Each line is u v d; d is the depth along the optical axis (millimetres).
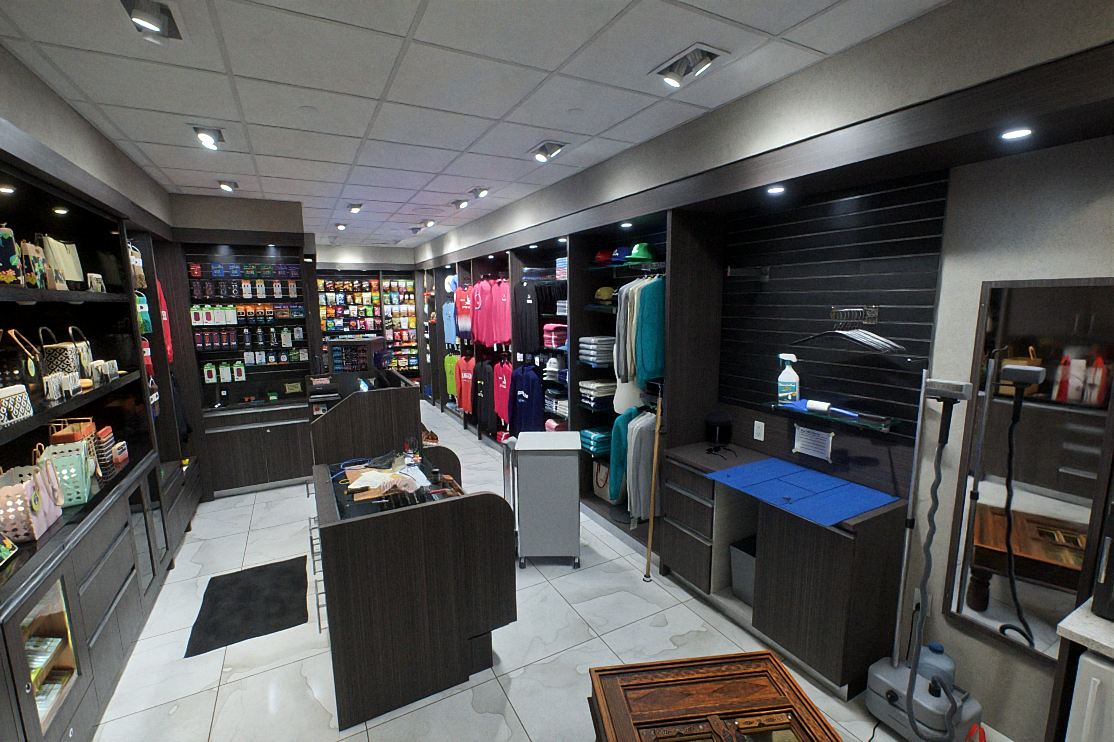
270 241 4537
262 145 2949
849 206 2405
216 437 4562
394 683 2205
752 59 1970
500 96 2291
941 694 1974
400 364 8991
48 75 2014
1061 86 1402
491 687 2346
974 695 2134
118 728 2150
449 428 7107
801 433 2744
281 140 2864
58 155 2121
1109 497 1722
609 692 1803
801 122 2086
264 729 2134
